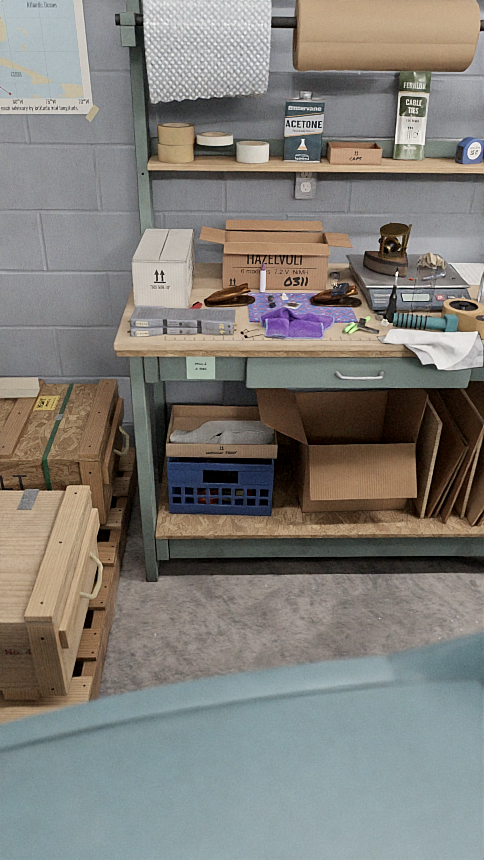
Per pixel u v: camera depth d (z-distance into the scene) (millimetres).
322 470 2056
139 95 1929
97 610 1952
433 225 2269
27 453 2075
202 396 2592
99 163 2137
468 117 2095
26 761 770
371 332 1799
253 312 1896
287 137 1988
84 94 2031
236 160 2025
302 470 2161
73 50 1970
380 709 761
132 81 1910
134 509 2516
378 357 1770
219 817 670
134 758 747
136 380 1805
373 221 2256
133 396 1830
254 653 1960
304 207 2227
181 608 2103
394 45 1710
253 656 1950
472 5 1702
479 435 1984
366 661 827
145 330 1745
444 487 2116
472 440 2024
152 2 1603
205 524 2139
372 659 829
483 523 2162
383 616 2087
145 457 1936
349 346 1736
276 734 748
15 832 691
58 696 1688
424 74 2019
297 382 1800
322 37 1697
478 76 2038
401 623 2064
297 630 2035
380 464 2067
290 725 757
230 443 2138
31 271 2318
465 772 679
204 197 2201
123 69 2001
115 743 772
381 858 614
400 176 2183
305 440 2076
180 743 756
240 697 810
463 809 645
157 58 1656
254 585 2192
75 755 765
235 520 2158
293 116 1956
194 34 1628
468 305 1813
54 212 2215
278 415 2115
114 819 686
